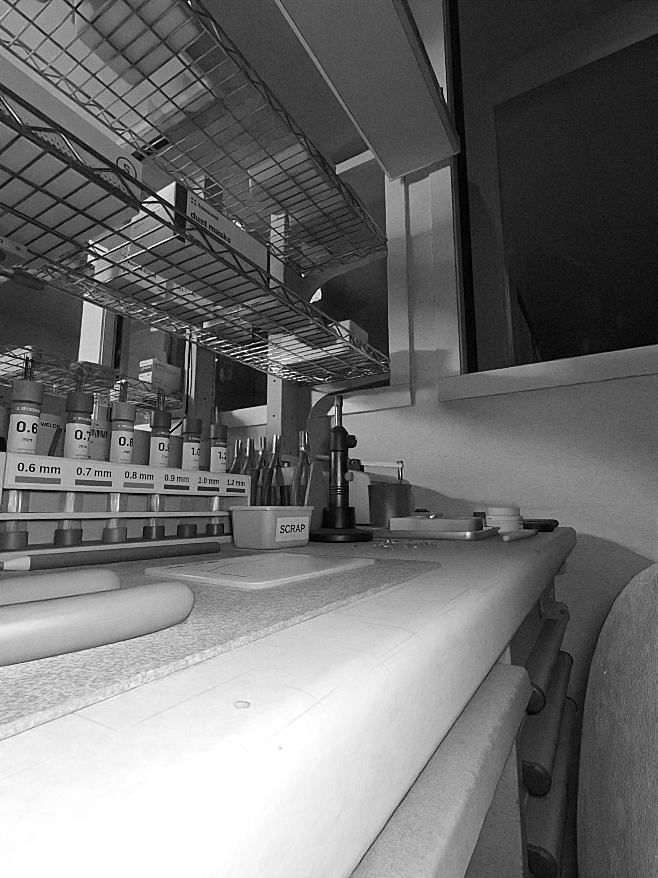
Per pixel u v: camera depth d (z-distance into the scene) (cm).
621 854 22.7
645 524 87.5
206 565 24.8
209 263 65.4
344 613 15.8
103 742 7.1
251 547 40.9
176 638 11.9
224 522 54.7
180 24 65.1
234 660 10.9
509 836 42.5
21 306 384.4
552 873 43.3
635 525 88.3
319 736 8.2
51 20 159.8
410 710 11.6
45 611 10.3
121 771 6.3
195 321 86.1
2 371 121.1
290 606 15.8
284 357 112.4
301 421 127.9
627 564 88.2
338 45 88.0
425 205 122.4
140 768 6.4
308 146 87.7
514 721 28.0
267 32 97.4
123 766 6.4
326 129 122.3
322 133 123.6
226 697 8.8
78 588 15.0
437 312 115.0
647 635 22.1
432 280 118.3
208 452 93.3
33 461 32.9
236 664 10.6
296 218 111.0
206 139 85.2
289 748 7.6
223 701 8.6
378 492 78.5
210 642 11.6
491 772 22.3
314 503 65.5
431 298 117.7
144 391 133.8
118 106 193.9
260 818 6.6
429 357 115.8
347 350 101.3
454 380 110.3
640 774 20.8
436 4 127.8
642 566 86.9
